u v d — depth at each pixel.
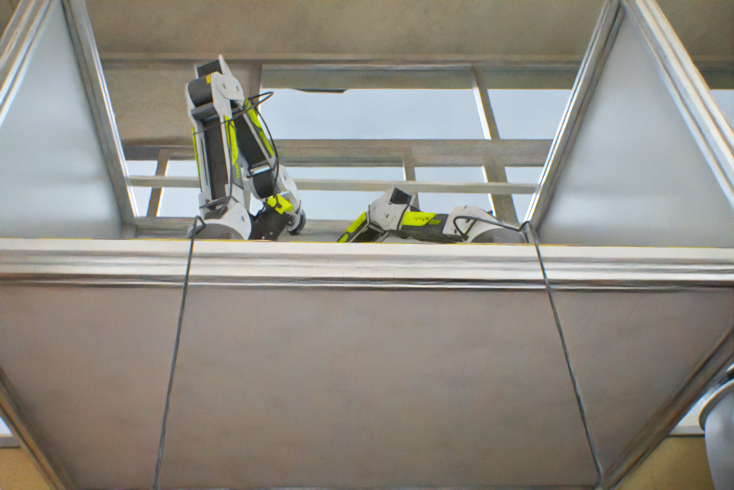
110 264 0.961
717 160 1.198
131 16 2.929
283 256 0.979
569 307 1.096
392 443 1.455
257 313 1.082
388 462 1.528
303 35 3.023
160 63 3.066
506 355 1.200
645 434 1.431
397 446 1.467
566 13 2.983
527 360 1.215
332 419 1.363
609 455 1.536
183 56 3.085
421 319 1.109
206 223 1.082
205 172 1.221
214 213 1.152
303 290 1.040
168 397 0.770
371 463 1.530
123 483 1.572
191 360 1.181
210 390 1.261
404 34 3.035
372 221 1.506
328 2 2.908
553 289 1.003
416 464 1.541
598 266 1.003
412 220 1.325
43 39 1.461
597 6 2.962
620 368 1.247
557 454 1.524
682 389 1.288
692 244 1.331
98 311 1.065
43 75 1.463
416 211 1.379
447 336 1.149
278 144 2.718
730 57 3.181
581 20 3.011
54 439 1.393
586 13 2.986
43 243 0.959
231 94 1.265
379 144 2.734
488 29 3.030
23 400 1.269
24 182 1.371
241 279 0.963
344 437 1.426
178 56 3.084
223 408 1.315
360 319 1.103
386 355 1.188
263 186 1.405
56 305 1.050
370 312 1.089
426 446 1.471
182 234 2.168
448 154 2.773
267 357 1.181
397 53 3.108
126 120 2.841
